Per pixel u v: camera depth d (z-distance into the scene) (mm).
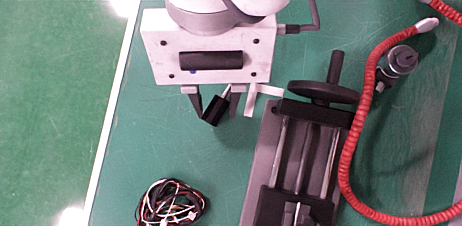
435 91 490
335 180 463
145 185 484
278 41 492
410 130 488
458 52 493
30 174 1278
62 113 1287
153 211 445
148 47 332
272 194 429
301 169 446
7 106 1287
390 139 488
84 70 1293
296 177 449
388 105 489
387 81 461
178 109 488
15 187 1276
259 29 317
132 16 493
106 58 1295
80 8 1302
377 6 495
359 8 494
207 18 275
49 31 1298
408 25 494
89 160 1281
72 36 1298
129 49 493
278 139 449
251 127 488
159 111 488
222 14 275
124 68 491
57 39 1297
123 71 490
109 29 1299
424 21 477
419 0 487
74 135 1284
